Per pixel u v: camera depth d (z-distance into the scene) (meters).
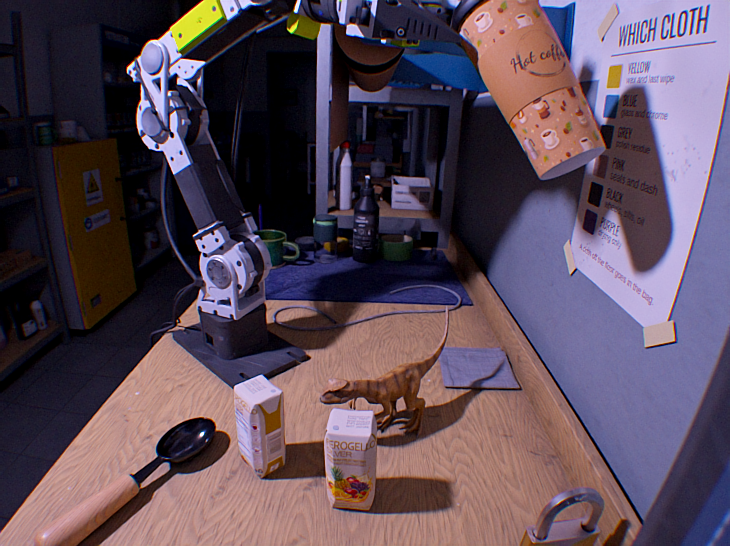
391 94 1.117
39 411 1.698
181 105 0.538
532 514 0.392
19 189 1.890
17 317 1.941
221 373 0.588
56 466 0.409
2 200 1.702
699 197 0.296
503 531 0.374
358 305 0.845
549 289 0.594
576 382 0.498
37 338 2.027
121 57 2.934
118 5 2.913
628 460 0.375
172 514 0.375
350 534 0.370
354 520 0.385
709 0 0.263
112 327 2.480
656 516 0.109
